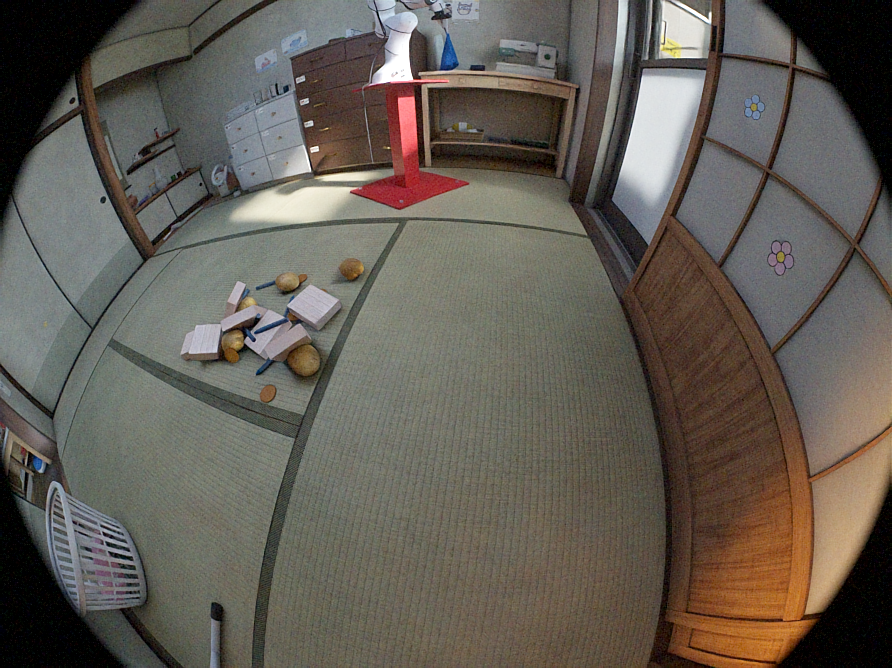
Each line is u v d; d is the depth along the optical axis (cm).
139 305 82.8
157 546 22.6
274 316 63.8
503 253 86.0
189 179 168.3
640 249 83.7
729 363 29.2
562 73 111.3
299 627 22.4
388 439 48.4
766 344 20.4
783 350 17.2
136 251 112.7
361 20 84.5
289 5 55.3
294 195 141.7
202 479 38.2
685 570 22.3
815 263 9.5
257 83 114.7
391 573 32.5
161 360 59.0
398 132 100.8
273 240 101.5
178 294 83.1
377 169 160.0
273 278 82.1
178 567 21.8
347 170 165.6
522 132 159.1
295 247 94.7
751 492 17.1
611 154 91.5
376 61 95.1
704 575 17.6
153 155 115.2
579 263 83.7
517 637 23.8
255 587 25.9
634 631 19.2
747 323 24.7
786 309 16.6
